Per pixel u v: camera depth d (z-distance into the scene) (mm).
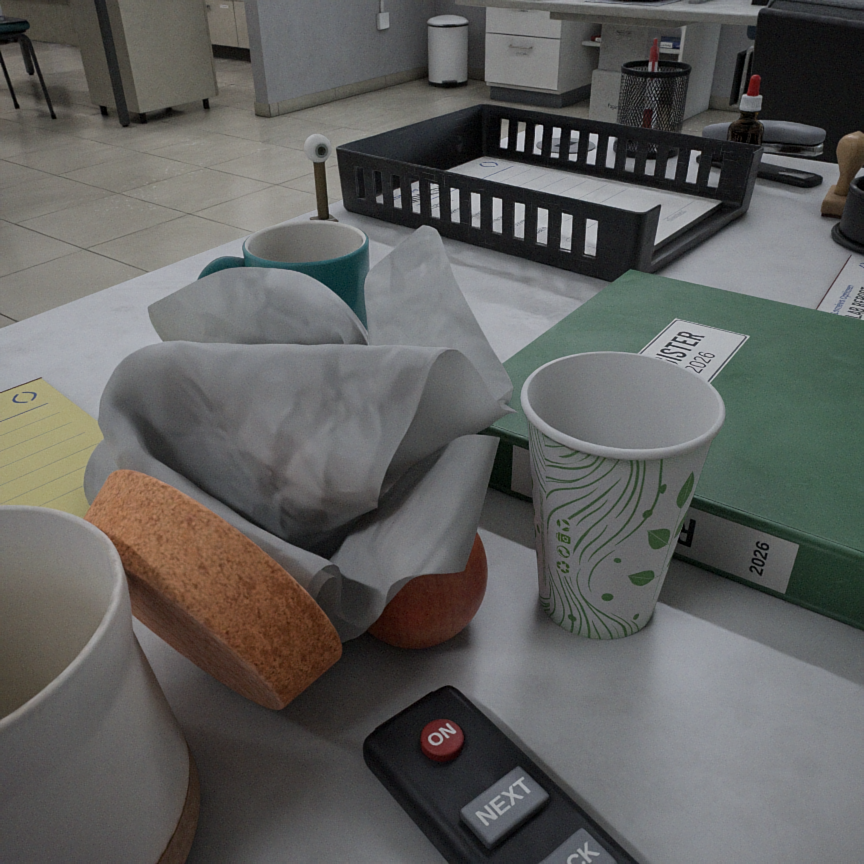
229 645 274
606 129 914
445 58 5083
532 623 381
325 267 500
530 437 338
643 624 375
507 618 384
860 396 475
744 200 827
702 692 347
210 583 273
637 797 307
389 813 303
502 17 4553
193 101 4949
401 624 344
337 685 353
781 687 348
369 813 304
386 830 298
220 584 273
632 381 369
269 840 296
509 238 751
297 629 286
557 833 278
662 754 322
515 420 452
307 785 313
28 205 3331
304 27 4557
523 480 448
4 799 215
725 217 804
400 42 5191
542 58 4516
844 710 338
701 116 4431
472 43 5291
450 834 279
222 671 324
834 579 369
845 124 1168
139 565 273
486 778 296
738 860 287
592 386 372
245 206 3278
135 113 4701
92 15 4309
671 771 316
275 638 282
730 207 853
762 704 341
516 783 289
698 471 326
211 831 299
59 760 225
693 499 392
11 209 3292
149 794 260
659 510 324
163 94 4499
